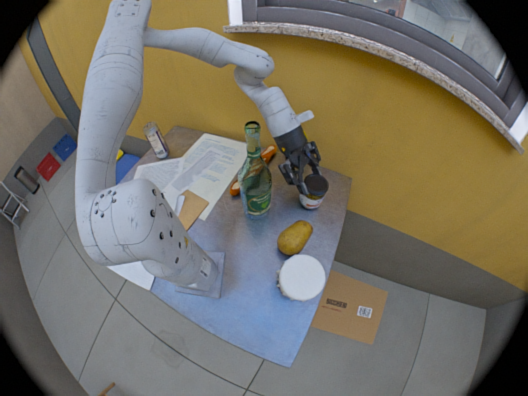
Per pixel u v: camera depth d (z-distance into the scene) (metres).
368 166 0.538
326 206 0.528
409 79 0.275
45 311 0.853
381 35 0.266
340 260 1.218
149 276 0.418
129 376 0.744
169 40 0.255
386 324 0.951
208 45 0.274
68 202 1.597
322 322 1.004
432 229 0.569
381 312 1.001
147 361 0.843
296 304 0.388
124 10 0.145
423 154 0.392
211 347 0.948
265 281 0.421
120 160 1.277
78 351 0.746
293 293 0.310
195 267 0.288
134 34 0.166
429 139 0.349
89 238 0.134
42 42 0.457
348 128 0.473
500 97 0.158
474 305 0.793
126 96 0.171
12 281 0.713
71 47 0.512
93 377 0.648
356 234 0.874
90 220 0.136
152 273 0.233
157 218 0.169
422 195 0.492
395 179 0.515
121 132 0.192
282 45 0.359
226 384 0.803
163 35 0.249
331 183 0.574
